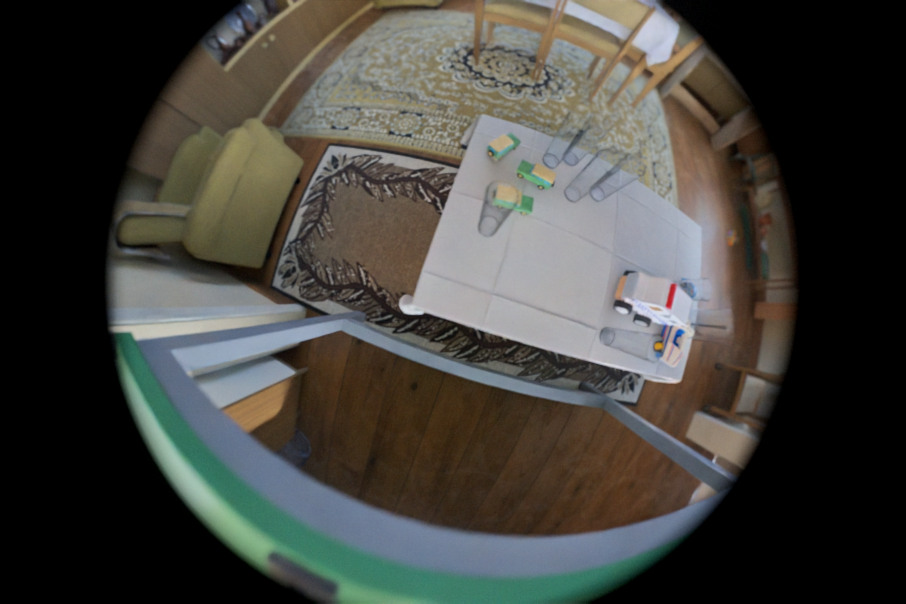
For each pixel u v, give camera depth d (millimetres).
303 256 950
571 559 84
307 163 1006
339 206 968
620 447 833
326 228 960
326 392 896
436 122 1002
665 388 855
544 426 866
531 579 67
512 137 452
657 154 980
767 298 747
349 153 996
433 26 1116
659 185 958
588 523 773
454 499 832
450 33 1099
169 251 596
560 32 649
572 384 876
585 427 857
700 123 1032
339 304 927
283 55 877
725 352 848
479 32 784
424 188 966
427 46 1081
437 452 864
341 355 912
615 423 851
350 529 94
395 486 844
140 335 179
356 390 897
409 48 1083
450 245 461
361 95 1039
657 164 972
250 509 63
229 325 483
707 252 920
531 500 819
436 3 1055
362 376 903
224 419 124
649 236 456
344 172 985
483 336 905
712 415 734
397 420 882
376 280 933
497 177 474
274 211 853
